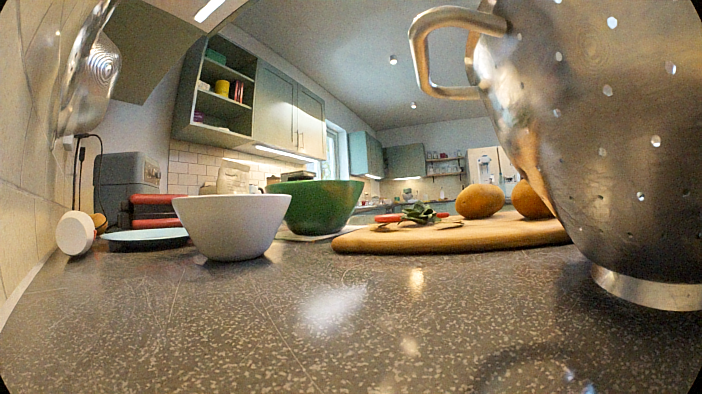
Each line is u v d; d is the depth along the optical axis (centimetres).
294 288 13.7
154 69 50.4
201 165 138.7
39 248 7.9
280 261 21.2
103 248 20.6
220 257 19.4
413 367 5.6
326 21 175.2
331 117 330.5
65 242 10.8
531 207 21.0
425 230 24.5
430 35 194.4
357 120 430.6
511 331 6.1
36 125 6.3
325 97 316.6
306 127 212.0
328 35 196.7
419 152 459.6
